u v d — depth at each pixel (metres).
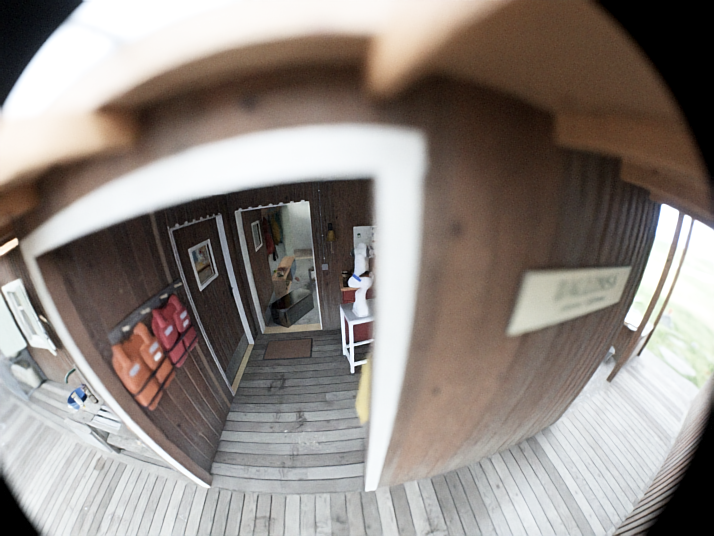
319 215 2.718
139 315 1.041
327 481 1.432
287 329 3.529
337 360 2.830
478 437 1.113
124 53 0.129
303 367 2.730
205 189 0.390
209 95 0.307
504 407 0.957
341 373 2.612
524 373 0.827
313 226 2.775
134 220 1.012
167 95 0.280
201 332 1.821
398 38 0.154
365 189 2.616
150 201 0.377
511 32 0.121
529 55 0.154
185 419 1.330
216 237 2.363
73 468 0.861
